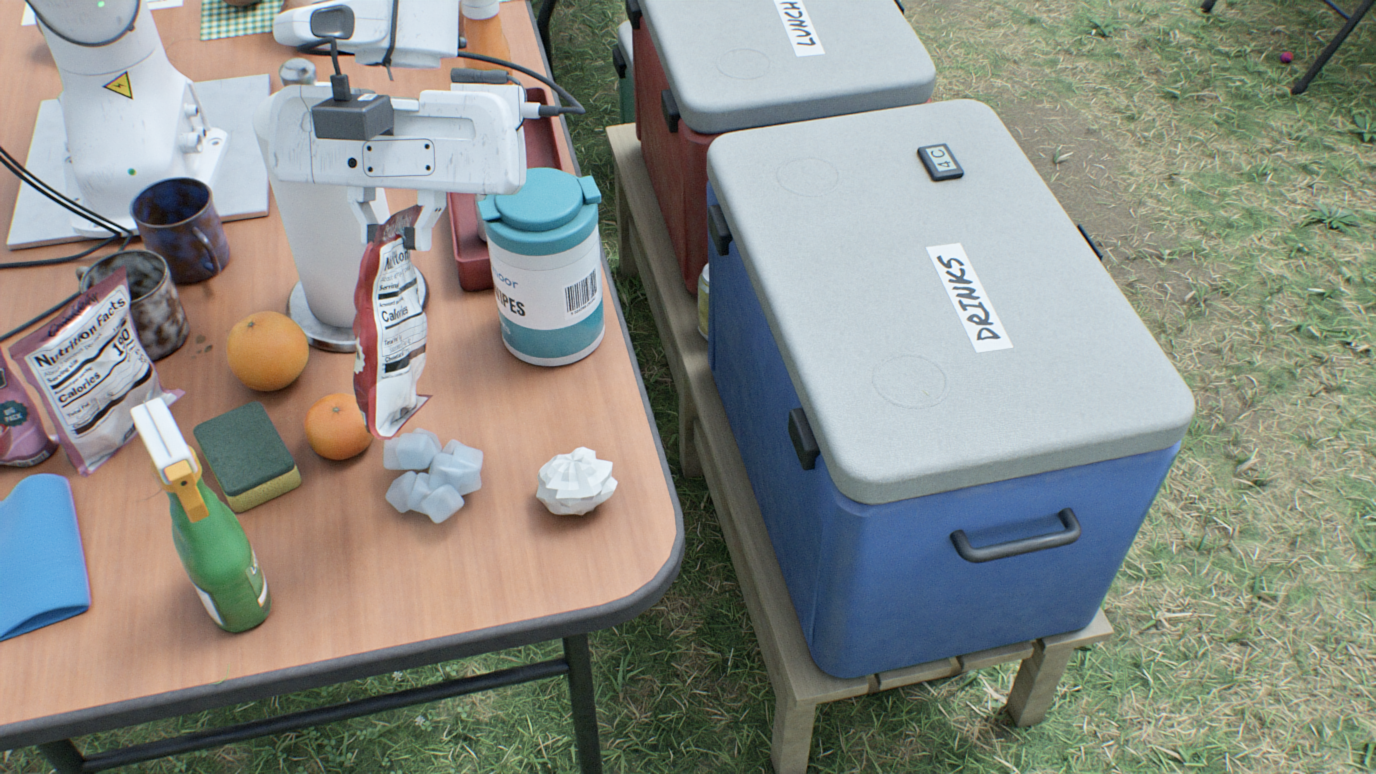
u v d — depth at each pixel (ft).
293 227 3.869
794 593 5.038
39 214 4.579
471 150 3.040
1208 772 5.663
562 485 3.536
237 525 3.276
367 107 2.852
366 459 3.816
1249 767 5.677
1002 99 9.255
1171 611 6.242
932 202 4.832
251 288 4.347
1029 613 4.805
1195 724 5.824
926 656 4.877
